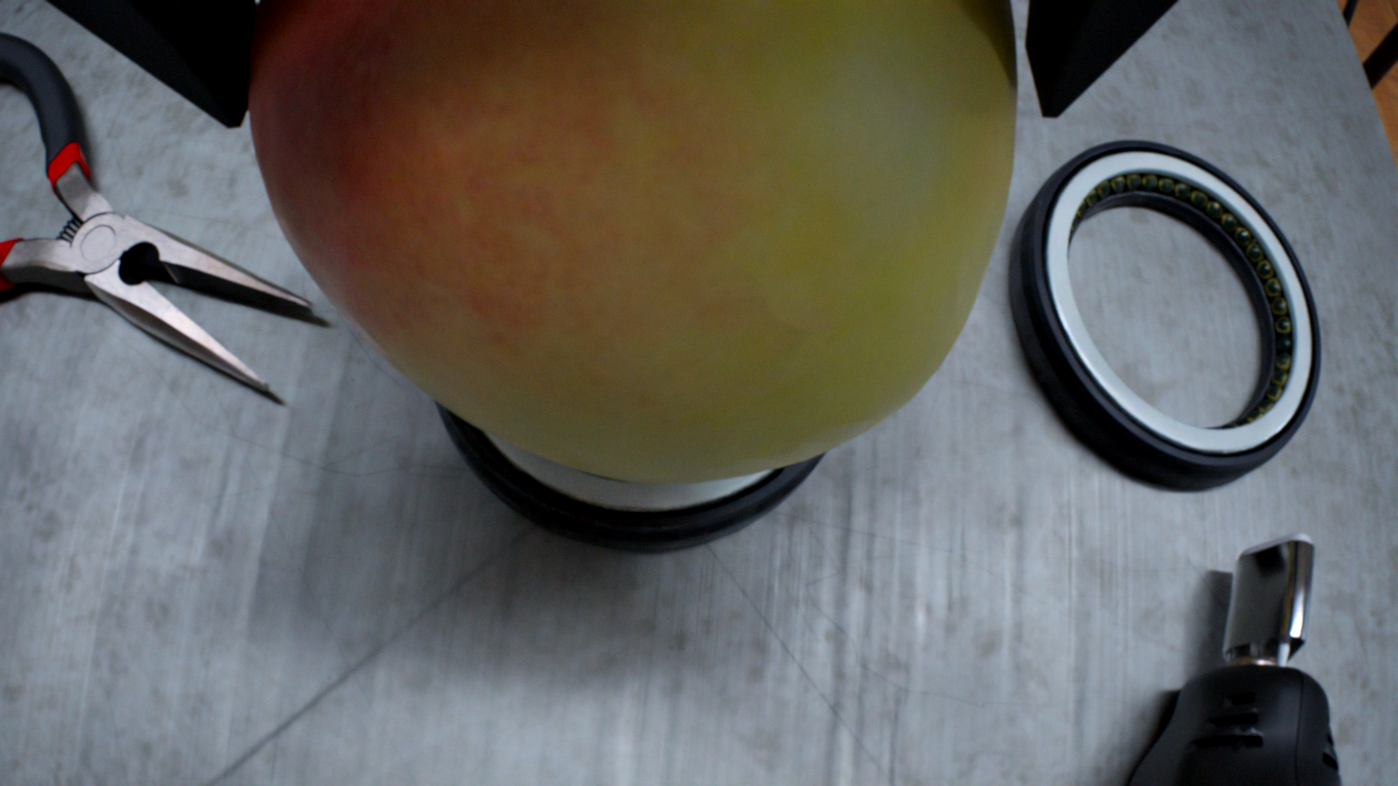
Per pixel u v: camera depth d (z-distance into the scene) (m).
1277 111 0.205
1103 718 0.150
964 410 0.169
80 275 0.158
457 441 0.153
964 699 0.151
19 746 0.134
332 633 0.148
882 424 0.167
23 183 0.173
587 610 0.152
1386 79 1.415
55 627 0.143
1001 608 0.157
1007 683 0.152
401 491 0.157
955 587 0.157
